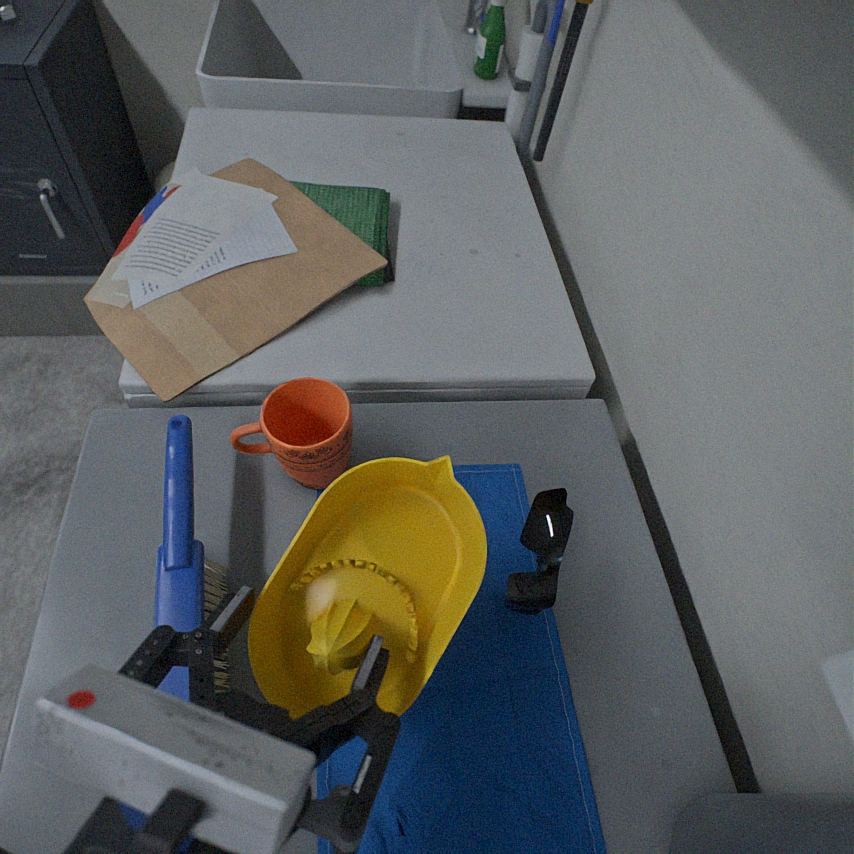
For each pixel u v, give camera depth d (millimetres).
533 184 1051
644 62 660
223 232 713
